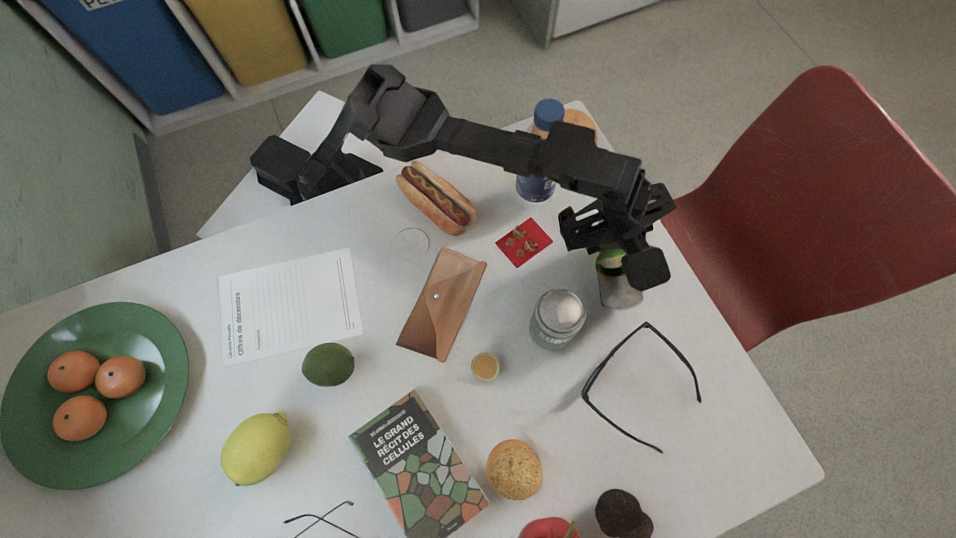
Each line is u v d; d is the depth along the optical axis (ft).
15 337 2.333
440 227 2.422
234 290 2.397
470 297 2.347
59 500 2.061
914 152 2.301
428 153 1.990
